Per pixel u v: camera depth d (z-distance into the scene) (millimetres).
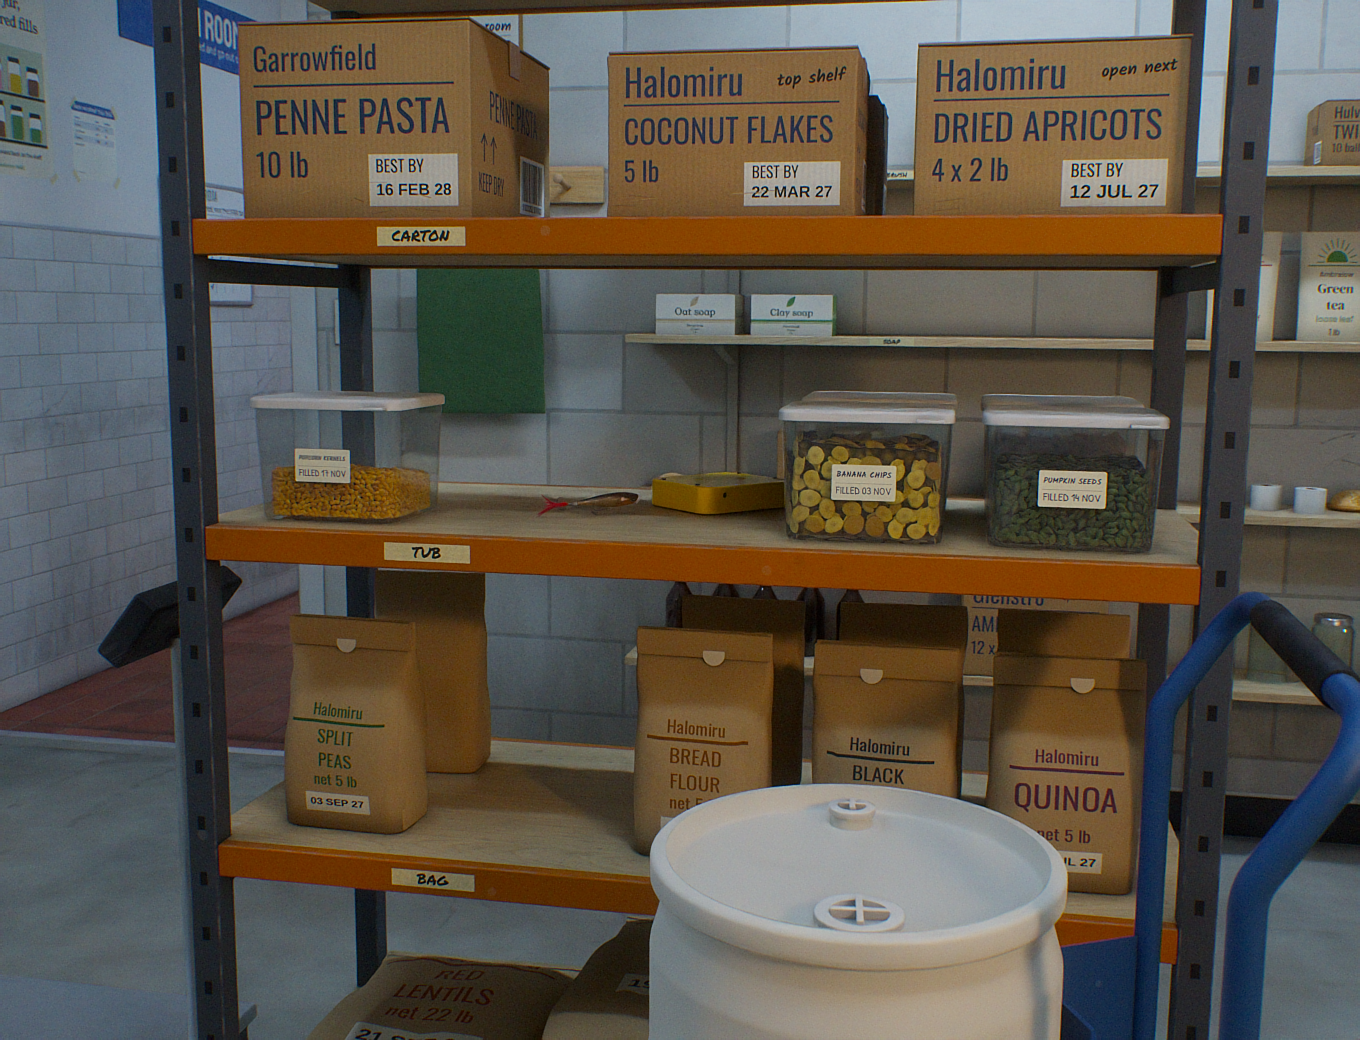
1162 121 1555
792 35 3358
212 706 1801
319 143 1718
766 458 3515
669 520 1851
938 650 1735
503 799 2005
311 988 2608
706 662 1788
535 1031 2025
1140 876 1438
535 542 1682
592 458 3602
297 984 2623
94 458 4781
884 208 1960
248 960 2718
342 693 1866
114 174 4837
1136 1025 1456
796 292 3442
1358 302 3076
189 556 1772
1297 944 2827
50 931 2837
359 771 1850
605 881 1726
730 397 3498
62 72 4543
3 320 4306
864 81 1646
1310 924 2921
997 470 1626
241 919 2900
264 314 5896
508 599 3702
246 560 1760
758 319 3273
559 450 3617
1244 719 3378
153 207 5075
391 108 1697
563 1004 1871
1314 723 3348
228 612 5696
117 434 4906
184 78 1685
